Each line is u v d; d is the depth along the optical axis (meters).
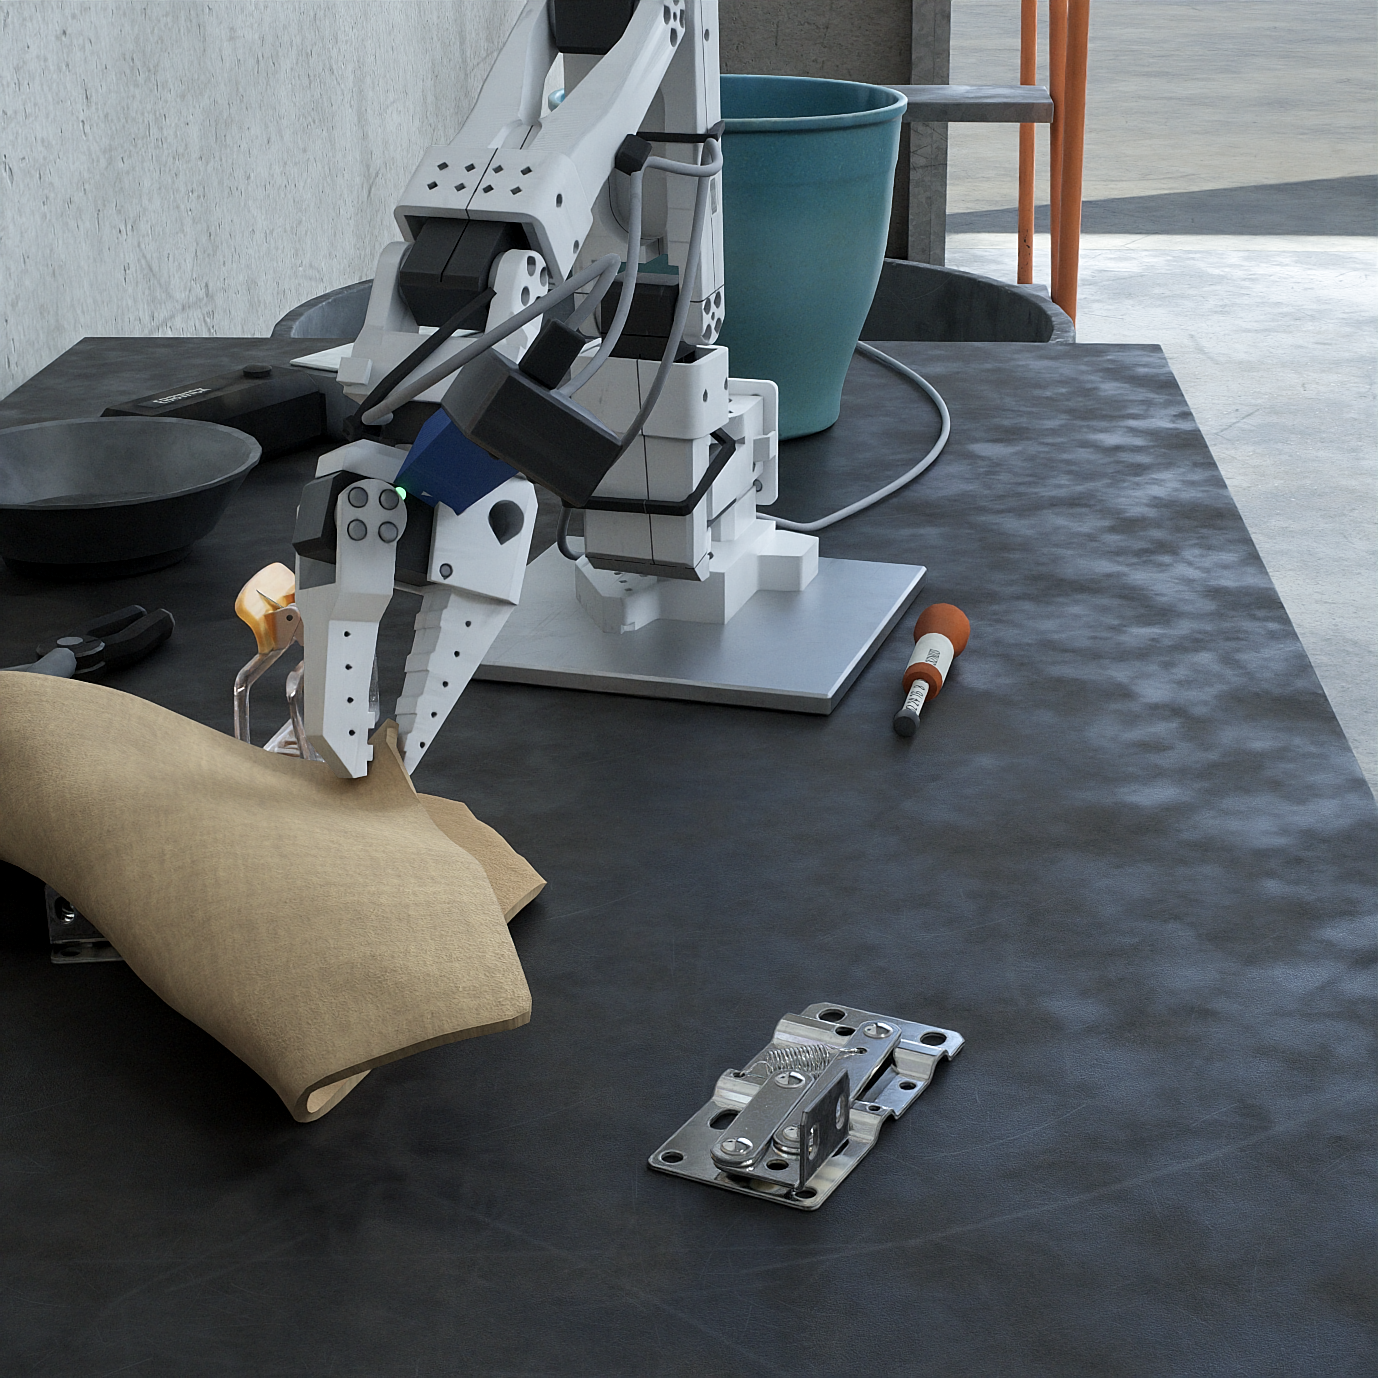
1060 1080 0.685
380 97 2.676
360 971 0.642
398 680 0.980
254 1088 0.684
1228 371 5.244
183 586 1.092
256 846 0.695
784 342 1.270
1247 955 0.754
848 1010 0.720
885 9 6.158
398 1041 0.625
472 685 0.974
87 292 1.675
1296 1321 0.579
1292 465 4.565
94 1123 0.667
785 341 1.270
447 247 0.813
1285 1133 0.657
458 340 0.803
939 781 0.882
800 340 1.274
